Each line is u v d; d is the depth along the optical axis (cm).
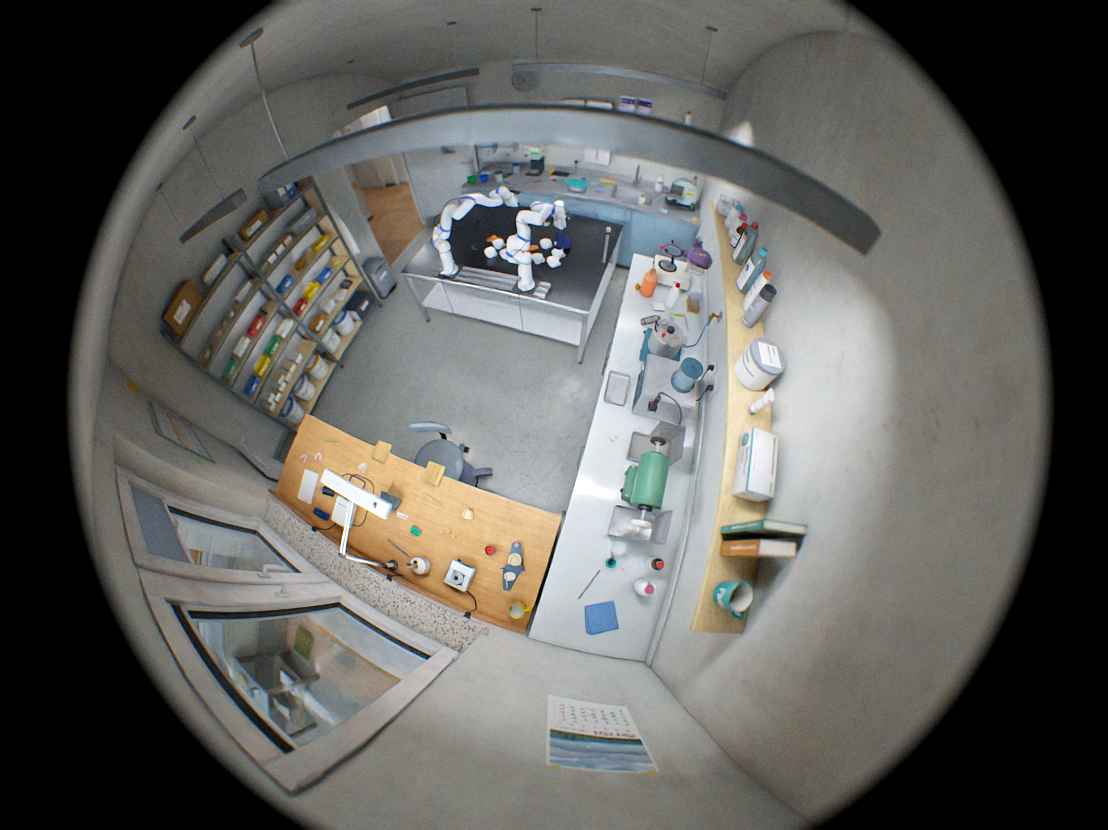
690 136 29.0
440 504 151.9
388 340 296.2
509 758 32.1
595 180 277.7
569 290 225.7
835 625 32.1
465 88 194.1
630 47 126.5
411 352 289.1
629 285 206.9
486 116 32.8
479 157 292.3
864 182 37.7
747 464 74.9
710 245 207.9
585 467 152.7
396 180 464.2
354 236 266.4
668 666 89.9
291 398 228.1
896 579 22.9
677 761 33.0
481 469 228.0
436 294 292.2
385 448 163.0
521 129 34.5
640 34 101.3
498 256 243.9
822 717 18.7
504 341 293.9
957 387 18.5
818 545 48.9
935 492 20.7
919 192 18.8
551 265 233.7
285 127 107.1
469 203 183.5
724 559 70.6
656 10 61.4
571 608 123.3
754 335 103.4
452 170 297.4
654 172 263.8
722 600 60.5
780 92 68.5
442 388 271.9
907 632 14.1
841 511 45.3
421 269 239.6
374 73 146.2
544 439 252.8
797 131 66.0
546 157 280.2
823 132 48.8
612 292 323.9
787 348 85.5
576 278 231.6
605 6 67.7
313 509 145.6
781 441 79.3
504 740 38.5
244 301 142.6
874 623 22.8
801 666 34.0
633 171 270.7
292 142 125.7
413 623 104.5
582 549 135.6
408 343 294.0
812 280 71.7
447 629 104.8
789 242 86.8
